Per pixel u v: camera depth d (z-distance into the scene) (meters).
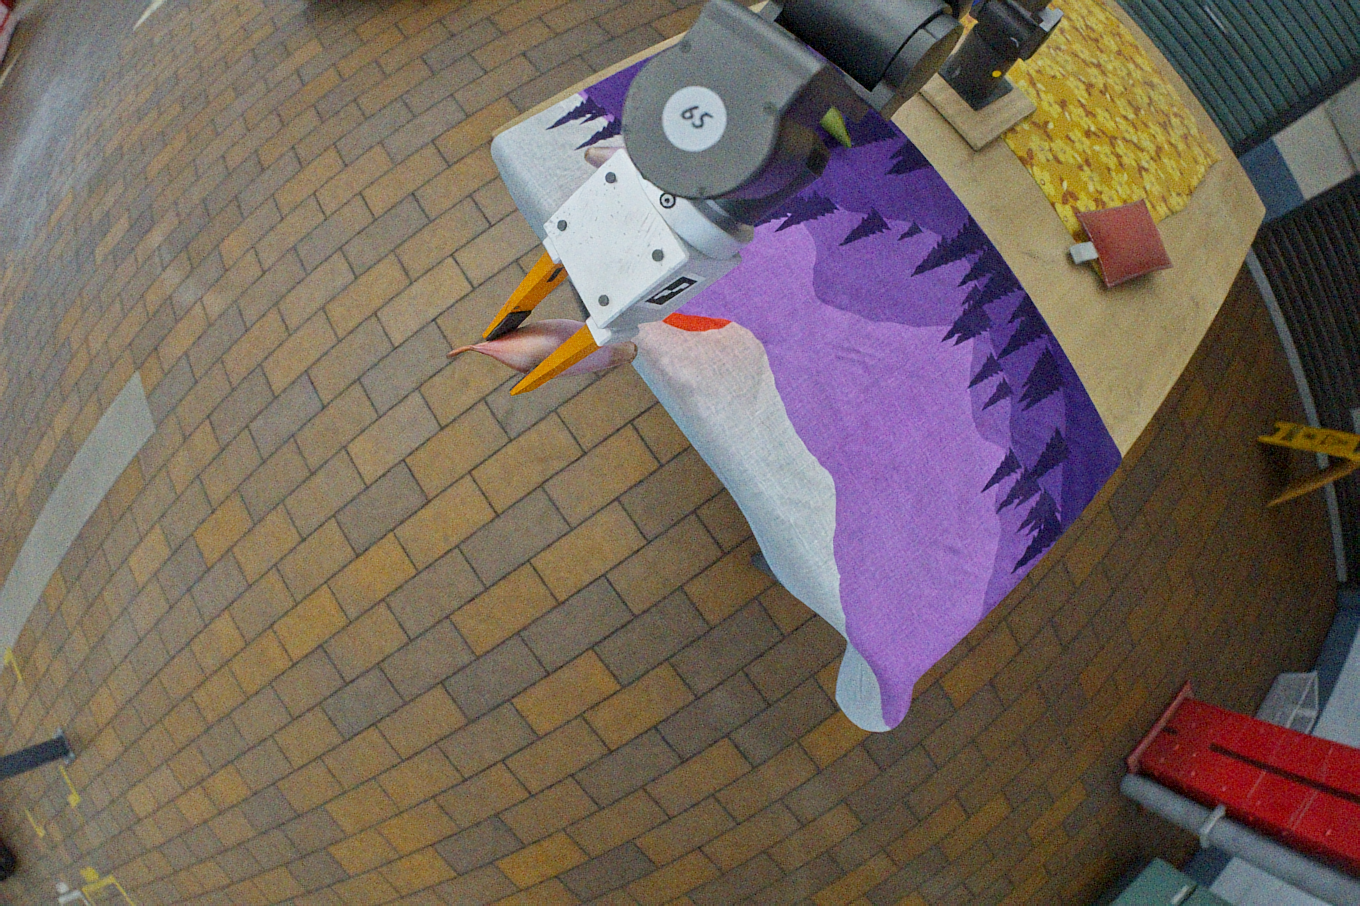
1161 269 0.497
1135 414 0.509
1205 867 1.010
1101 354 0.515
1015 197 0.533
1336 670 1.019
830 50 0.198
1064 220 0.530
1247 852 0.532
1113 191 0.538
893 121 0.540
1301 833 0.380
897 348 0.512
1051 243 0.528
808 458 0.501
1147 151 0.550
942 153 0.537
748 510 0.583
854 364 0.510
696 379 0.504
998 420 0.505
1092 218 0.507
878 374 0.509
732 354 0.510
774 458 0.498
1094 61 0.566
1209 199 0.547
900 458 0.501
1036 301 0.520
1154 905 0.860
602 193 0.268
